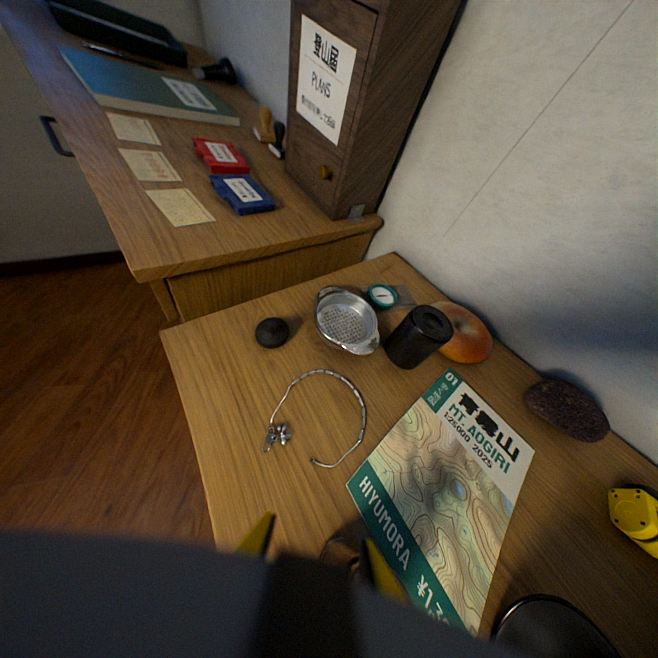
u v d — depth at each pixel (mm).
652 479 339
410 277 486
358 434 272
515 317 410
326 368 311
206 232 364
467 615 217
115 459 864
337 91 374
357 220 502
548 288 368
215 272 370
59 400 934
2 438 863
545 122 327
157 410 958
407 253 530
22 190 1013
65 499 805
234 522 213
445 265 470
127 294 1226
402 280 473
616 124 294
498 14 339
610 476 326
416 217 487
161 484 847
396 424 284
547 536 268
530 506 279
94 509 800
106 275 1269
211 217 387
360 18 320
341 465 251
